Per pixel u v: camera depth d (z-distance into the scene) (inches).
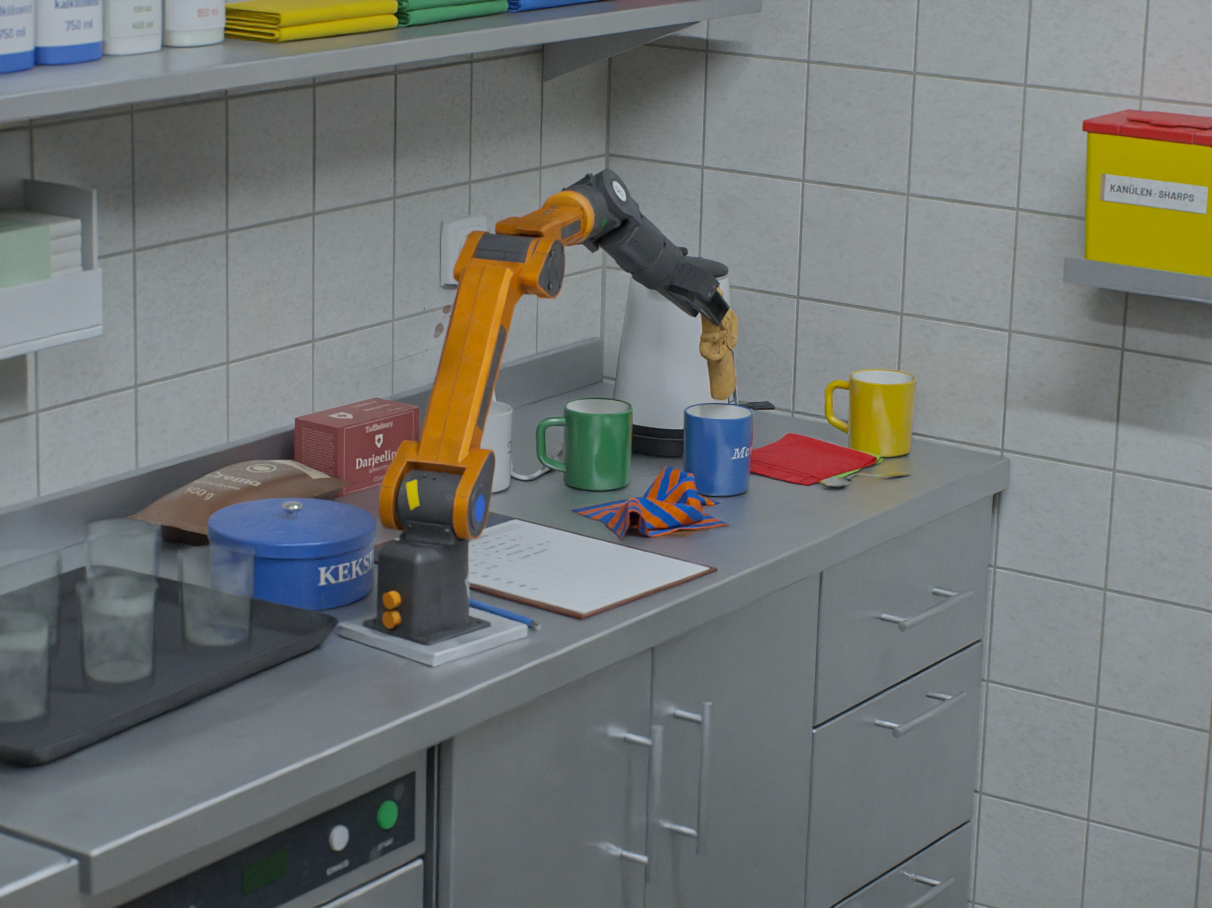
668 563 123.74
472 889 112.09
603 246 127.84
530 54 146.94
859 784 137.28
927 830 144.12
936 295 144.58
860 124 145.12
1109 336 139.76
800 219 148.15
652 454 141.38
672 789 123.20
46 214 117.76
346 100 135.66
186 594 116.53
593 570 122.49
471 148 144.22
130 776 99.05
